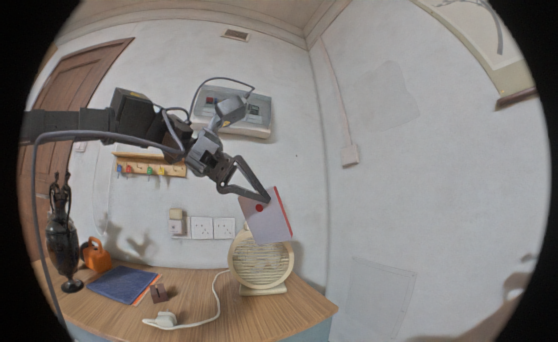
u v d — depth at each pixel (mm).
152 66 378
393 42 307
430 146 274
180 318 146
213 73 536
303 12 719
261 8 672
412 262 280
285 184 618
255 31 721
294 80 770
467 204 159
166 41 408
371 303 357
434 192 261
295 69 801
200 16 501
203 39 524
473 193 145
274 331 167
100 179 245
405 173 358
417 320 168
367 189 503
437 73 199
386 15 272
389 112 405
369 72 459
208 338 121
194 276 333
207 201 461
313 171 702
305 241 615
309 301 265
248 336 148
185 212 416
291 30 912
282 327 179
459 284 110
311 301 264
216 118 183
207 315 183
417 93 288
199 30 513
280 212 201
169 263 344
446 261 178
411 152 338
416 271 256
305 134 721
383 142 440
